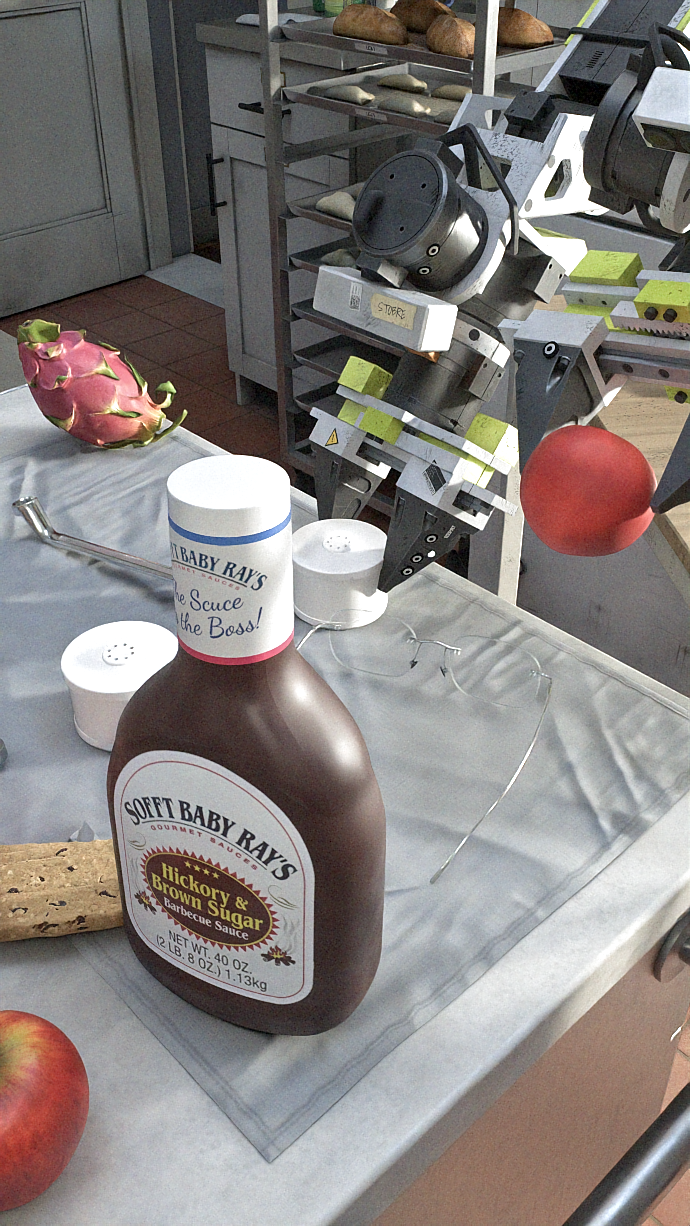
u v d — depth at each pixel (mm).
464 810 581
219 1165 433
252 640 384
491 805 584
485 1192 597
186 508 360
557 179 670
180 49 3728
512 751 617
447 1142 468
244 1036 477
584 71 684
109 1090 459
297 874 414
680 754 614
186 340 3364
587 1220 513
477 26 1679
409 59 1822
